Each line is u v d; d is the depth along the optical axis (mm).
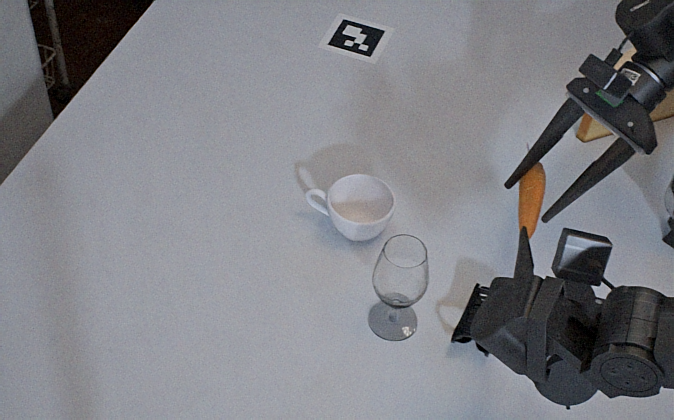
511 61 1474
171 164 1295
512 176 1124
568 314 783
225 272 1177
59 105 2475
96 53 2620
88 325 1116
